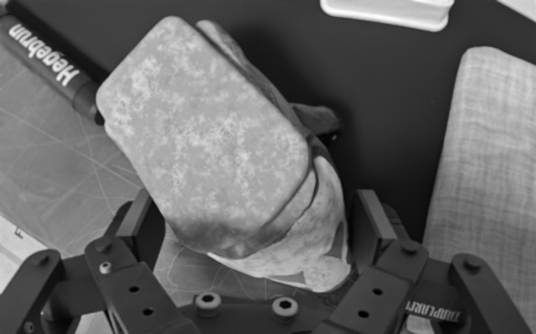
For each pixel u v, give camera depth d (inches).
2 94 7.34
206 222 5.03
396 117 6.38
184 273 7.08
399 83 6.34
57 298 4.40
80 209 7.24
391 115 6.39
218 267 7.01
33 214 7.36
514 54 6.05
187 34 4.51
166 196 5.10
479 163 5.57
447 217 5.75
